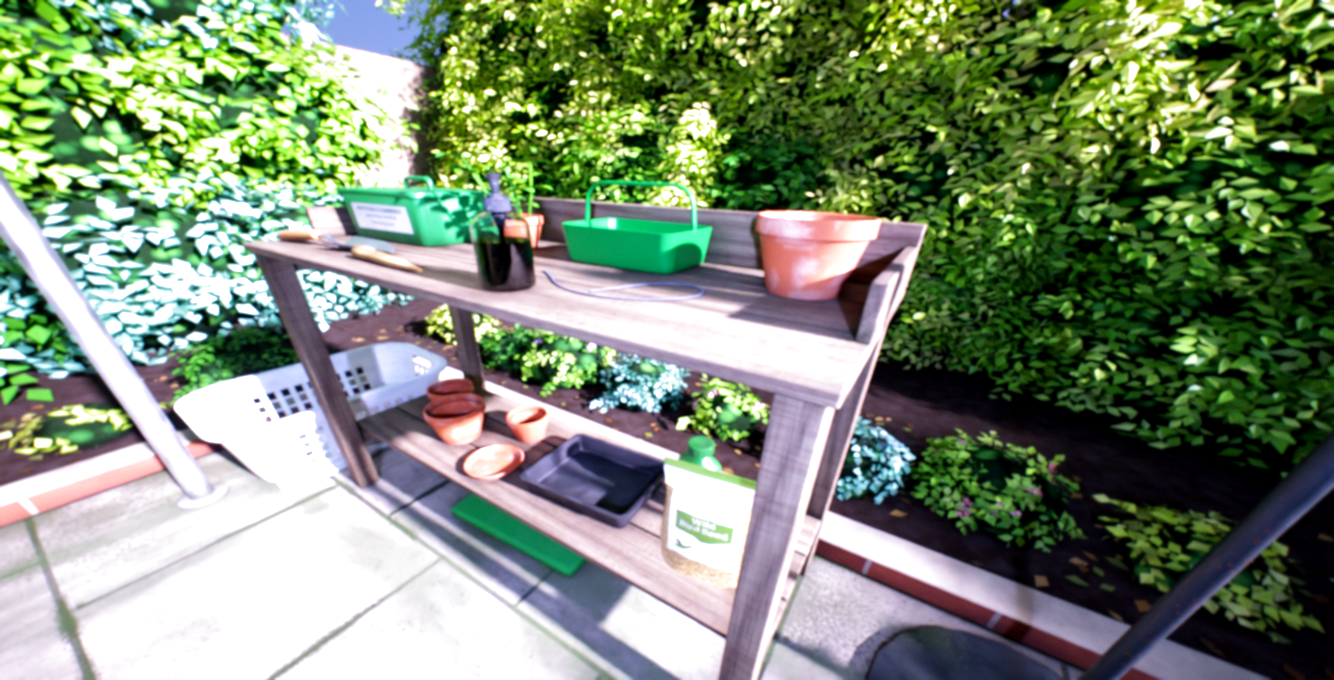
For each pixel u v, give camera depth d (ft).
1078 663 2.521
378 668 2.420
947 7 4.774
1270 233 3.587
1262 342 3.874
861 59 5.288
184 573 2.943
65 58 4.350
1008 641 2.669
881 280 1.280
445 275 2.074
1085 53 3.822
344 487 3.779
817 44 5.826
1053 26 3.940
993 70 4.555
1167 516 3.003
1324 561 3.165
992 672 2.420
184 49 5.722
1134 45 3.814
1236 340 4.184
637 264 2.254
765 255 1.872
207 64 5.316
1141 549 2.978
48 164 4.741
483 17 8.233
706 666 2.480
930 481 3.681
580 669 2.444
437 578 2.962
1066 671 2.512
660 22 6.349
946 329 5.307
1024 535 3.281
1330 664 2.468
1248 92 3.724
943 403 5.291
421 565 3.055
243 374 4.861
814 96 6.017
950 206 5.156
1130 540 3.182
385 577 2.959
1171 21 3.585
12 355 4.619
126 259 5.062
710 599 2.208
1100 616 2.635
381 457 4.186
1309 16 3.715
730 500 2.265
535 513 2.730
